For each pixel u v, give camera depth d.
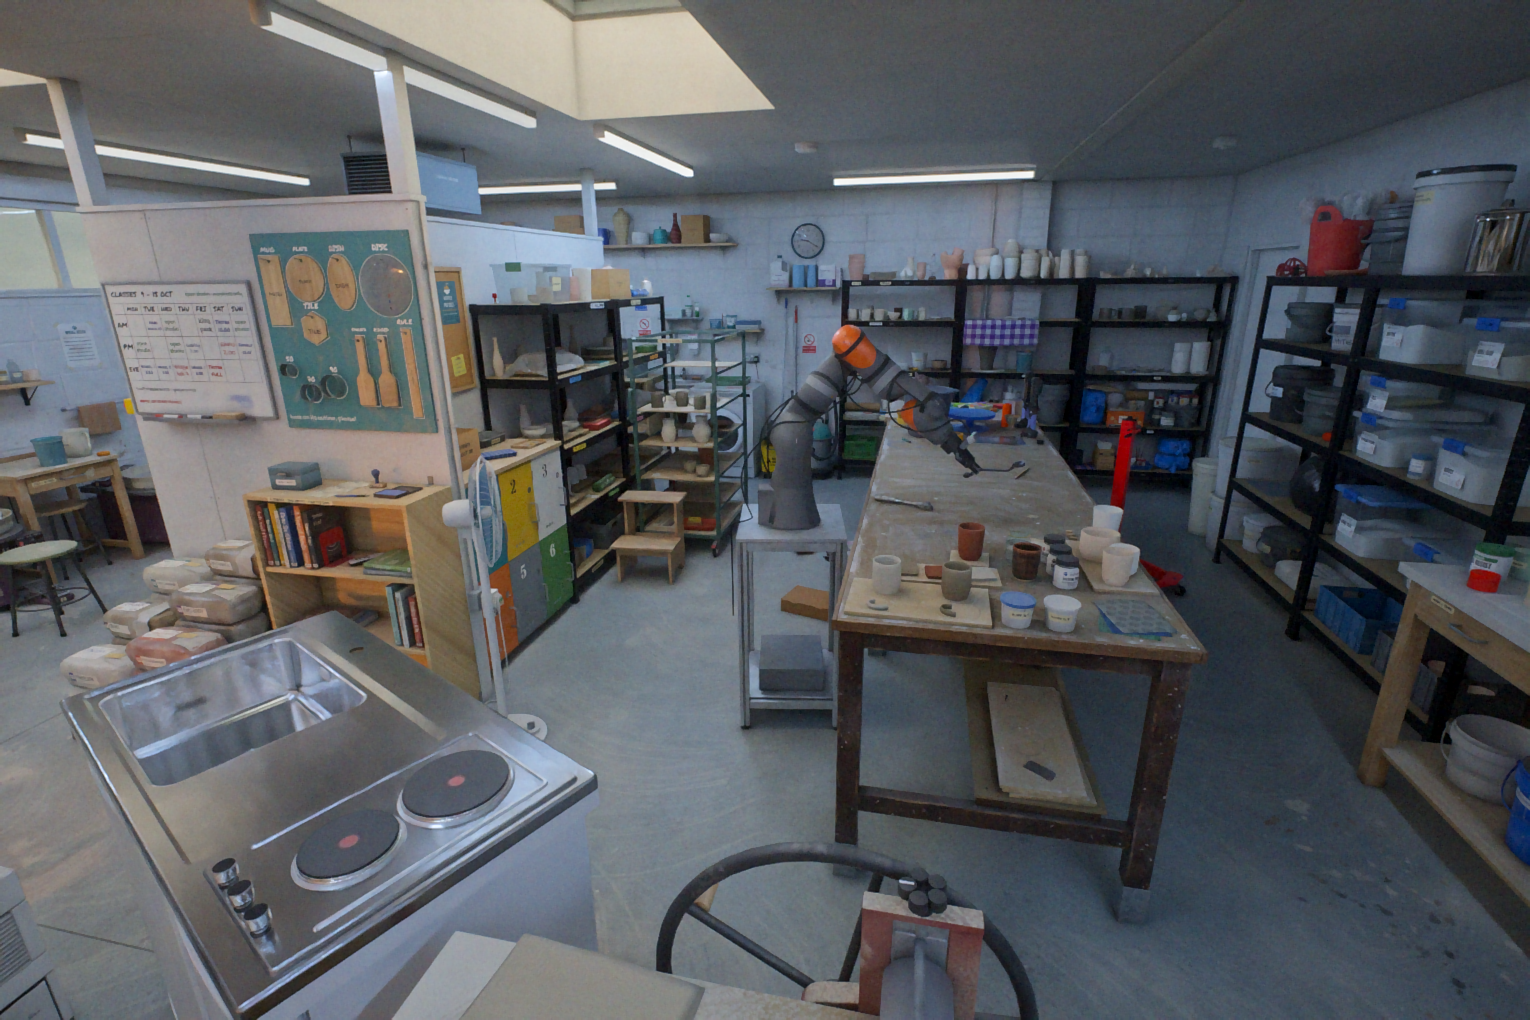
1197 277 5.635
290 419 2.973
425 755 1.420
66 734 3.022
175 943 1.356
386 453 2.937
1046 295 6.319
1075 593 2.122
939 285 6.060
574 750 2.885
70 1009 1.814
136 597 4.346
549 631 3.870
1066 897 2.178
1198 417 6.196
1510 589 2.237
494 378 3.901
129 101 3.131
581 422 4.728
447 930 1.187
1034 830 2.079
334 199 2.648
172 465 3.202
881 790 2.186
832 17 2.214
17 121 3.489
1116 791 2.624
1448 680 2.621
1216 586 4.344
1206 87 3.083
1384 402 3.113
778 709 3.146
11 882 1.678
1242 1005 1.850
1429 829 2.429
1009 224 6.218
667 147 4.341
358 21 2.207
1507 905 2.135
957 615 1.965
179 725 1.784
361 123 3.608
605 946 2.033
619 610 4.108
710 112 3.452
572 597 4.192
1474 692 2.853
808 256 6.639
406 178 2.578
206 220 2.799
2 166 4.550
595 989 0.998
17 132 3.624
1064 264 5.827
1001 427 4.483
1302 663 3.474
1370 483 3.531
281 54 2.515
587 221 5.209
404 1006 0.981
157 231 2.862
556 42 3.329
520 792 1.320
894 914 0.898
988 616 1.957
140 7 2.077
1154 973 1.938
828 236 6.566
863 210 6.437
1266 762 2.772
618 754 2.858
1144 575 2.215
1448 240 2.877
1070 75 2.878
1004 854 2.343
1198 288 6.052
